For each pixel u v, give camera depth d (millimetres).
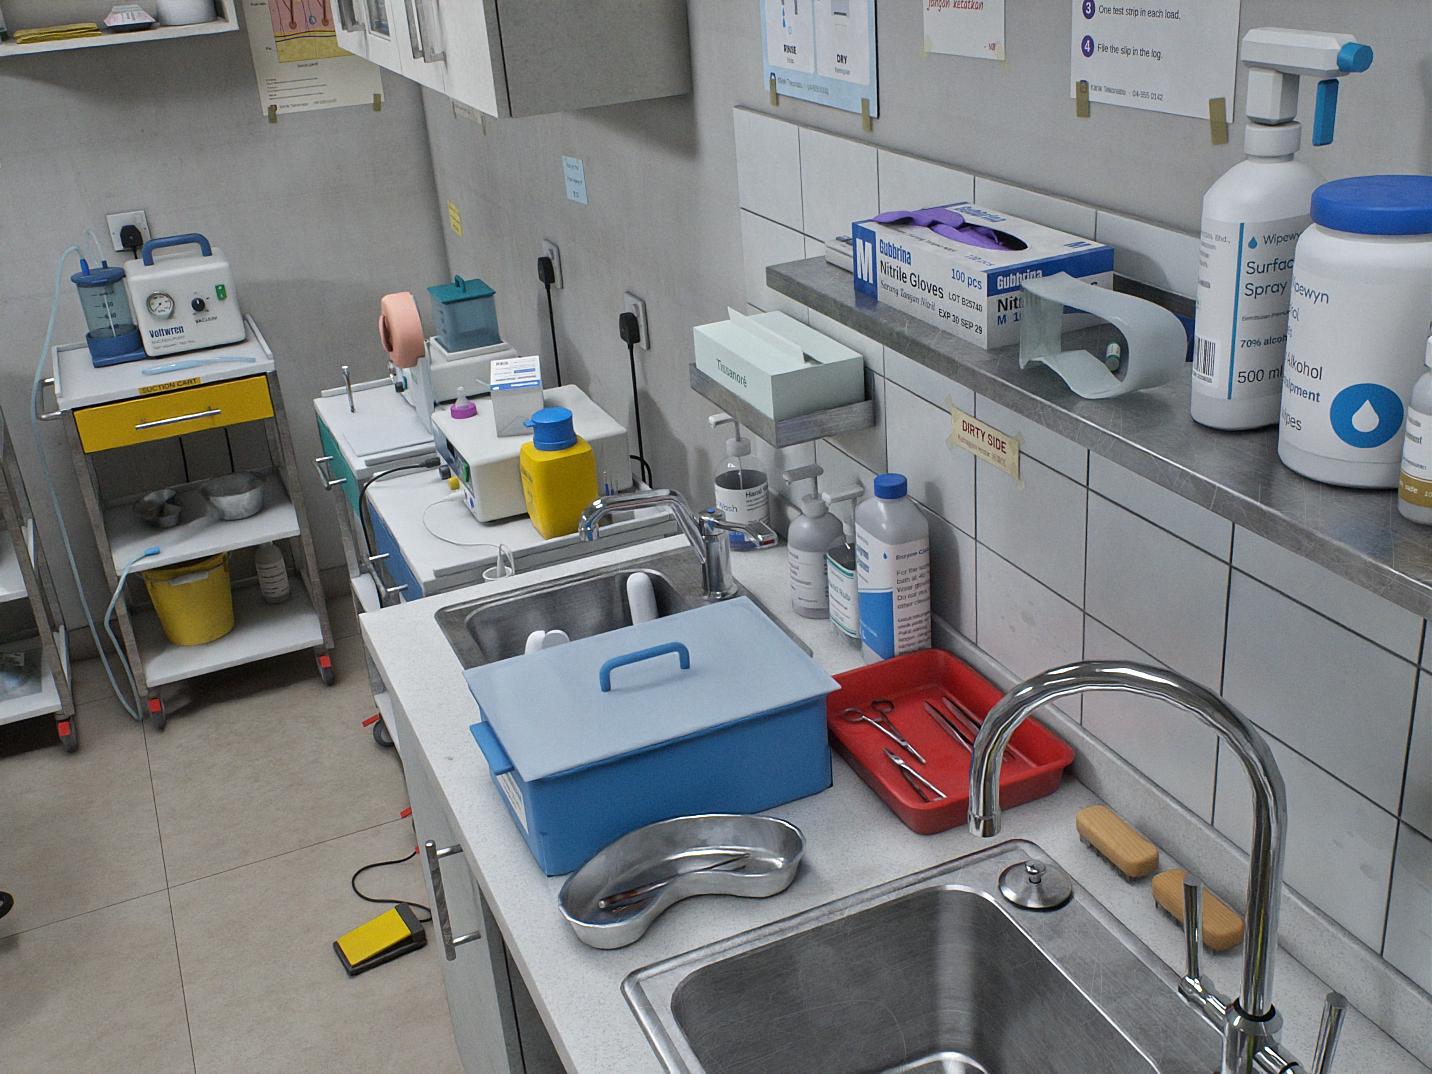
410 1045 2579
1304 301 935
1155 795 1454
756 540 1817
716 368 1935
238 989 2745
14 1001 2769
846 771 1630
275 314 3857
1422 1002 1182
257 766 3429
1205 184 1218
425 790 1991
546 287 3043
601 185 2644
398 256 3927
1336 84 944
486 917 1751
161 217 3670
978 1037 1482
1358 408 927
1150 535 1376
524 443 2399
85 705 3752
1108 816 1465
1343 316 912
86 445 3307
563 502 2360
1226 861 1373
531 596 2080
